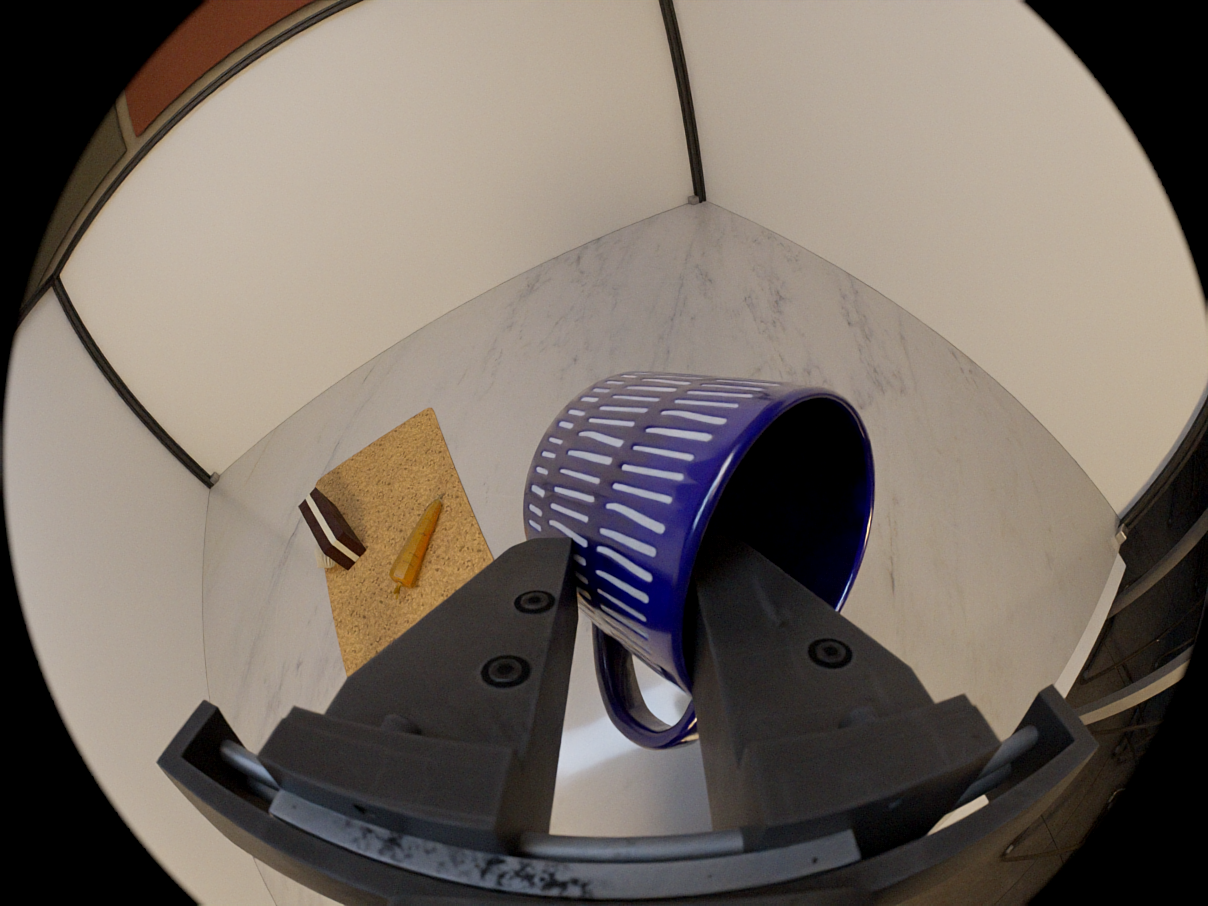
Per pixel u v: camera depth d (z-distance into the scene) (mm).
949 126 335
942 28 220
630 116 728
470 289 839
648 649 97
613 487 106
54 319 232
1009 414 466
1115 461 312
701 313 687
